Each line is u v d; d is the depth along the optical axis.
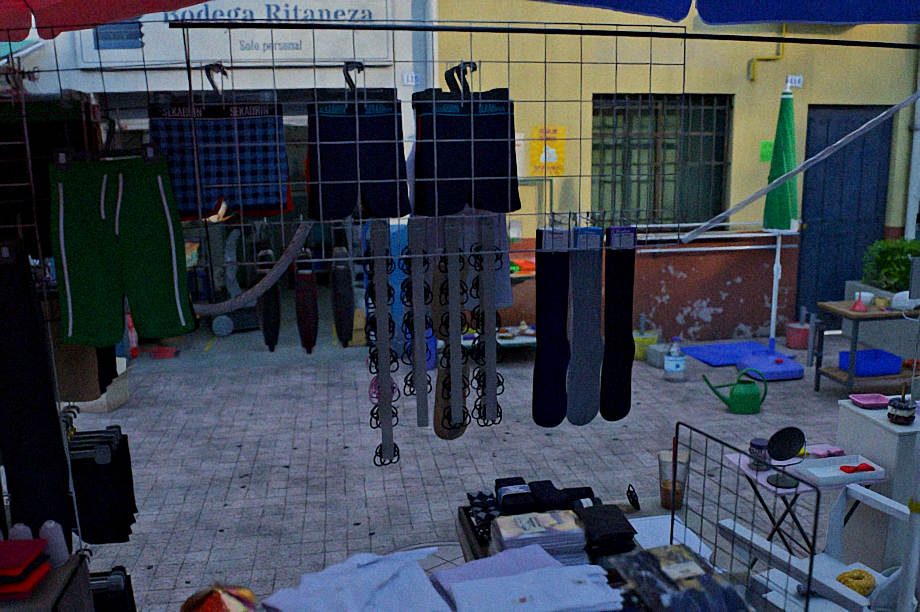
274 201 2.061
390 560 1.712
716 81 6.749
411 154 2.308
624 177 6.829
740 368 6.243
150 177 1.872
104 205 1.861
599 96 6.716
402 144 2.071
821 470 2.879
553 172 6.685
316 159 2.039
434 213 2.139
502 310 6.864
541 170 6.665
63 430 2.019
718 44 6.685
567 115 6.606
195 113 1.975
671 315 7.127
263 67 6.146
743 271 7.153
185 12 5.925
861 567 2.589
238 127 2.005
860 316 5.230
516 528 2.123
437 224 2.280
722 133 6.957
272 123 2.024
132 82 6.013
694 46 6.656
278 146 1.983
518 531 2.105
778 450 2.765
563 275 2.273
